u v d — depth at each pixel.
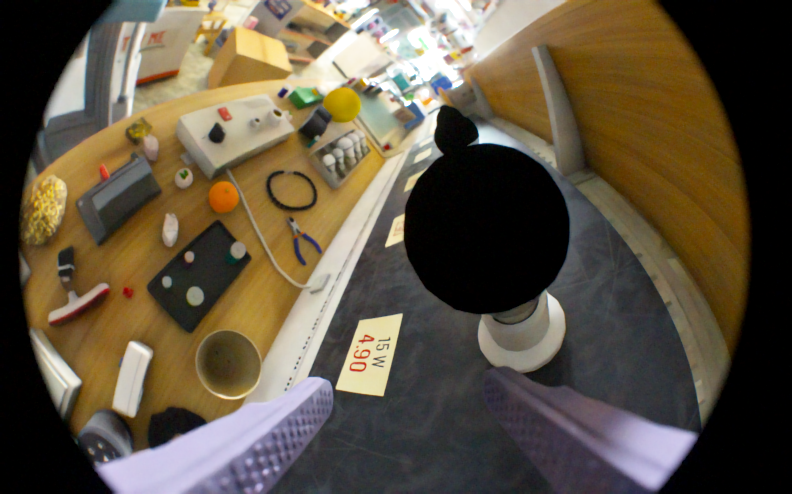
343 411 0.155
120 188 0.128
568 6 0.053
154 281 0.196
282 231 0.445
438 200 0.062
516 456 0.065
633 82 0.051
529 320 0.092
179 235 0.253
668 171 0.055
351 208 0.685
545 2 0.371
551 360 0.096
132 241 0.177
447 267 0.063
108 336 0.107
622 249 0.100
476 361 0.130
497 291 0.057
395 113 1.437
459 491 0.064
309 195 0.548
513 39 0.178
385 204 0.509
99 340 0.091
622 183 0.127
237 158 0.348
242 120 0.362
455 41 4.722
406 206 0.082
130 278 0.164
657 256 0.081
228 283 0.303
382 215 0.464
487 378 0.068
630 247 0.105
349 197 0.696
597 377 0.067
